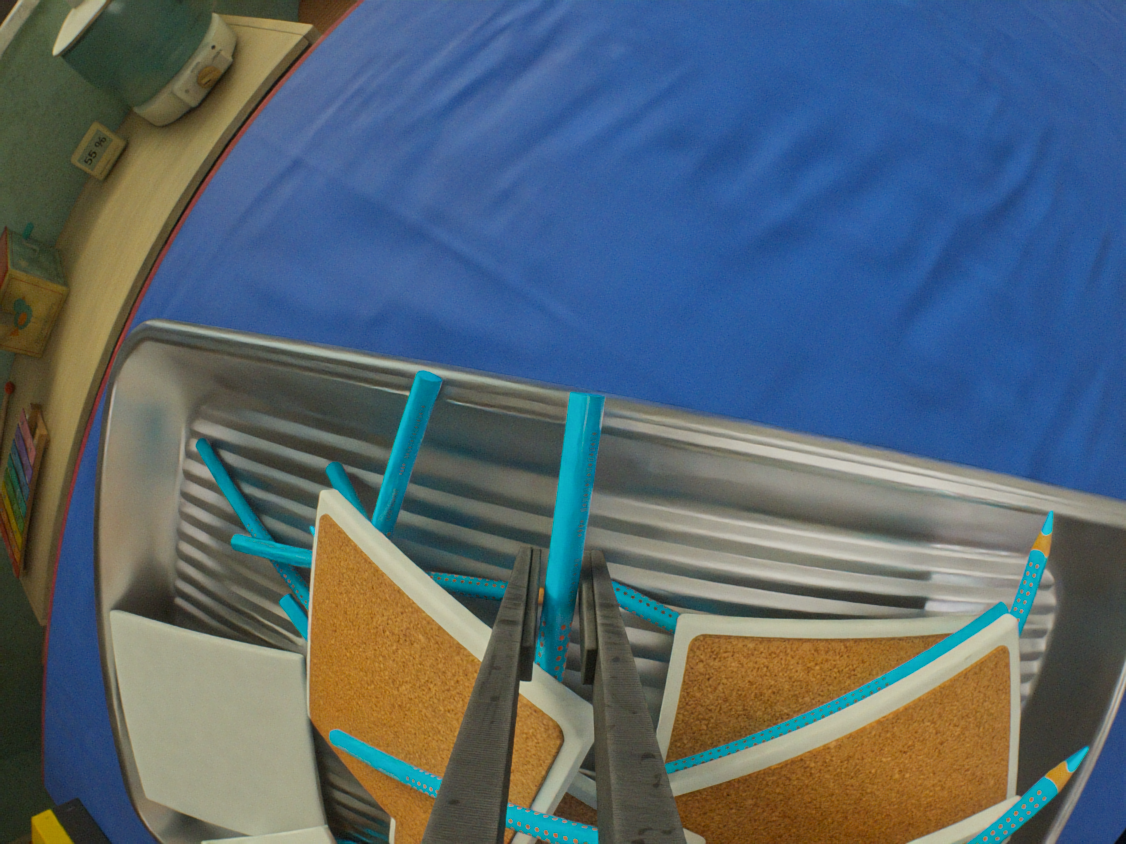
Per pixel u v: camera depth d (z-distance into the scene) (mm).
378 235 183
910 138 149
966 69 145
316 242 188
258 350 141
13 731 685
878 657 115
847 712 93
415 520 167
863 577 140
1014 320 136
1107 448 121
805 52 160
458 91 184
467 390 127
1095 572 103
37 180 443
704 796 96
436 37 191
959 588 132
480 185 177
